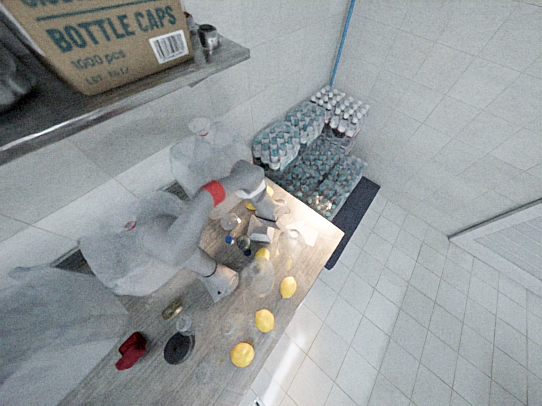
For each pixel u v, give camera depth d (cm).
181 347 55.0
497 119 106.1
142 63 34.1
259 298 67.1
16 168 43.5
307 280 71.8
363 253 159.7
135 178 67.7
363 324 132.3
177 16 34.7
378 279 149.5
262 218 64.8
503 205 132.0
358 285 145.7
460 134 121.1
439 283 152.5
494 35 88.6
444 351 128.4
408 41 108.2
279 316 64.8
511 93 96.8
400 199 184.3
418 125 132.8
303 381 113.7
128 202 70.7
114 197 65.4
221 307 64.6
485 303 147.6
